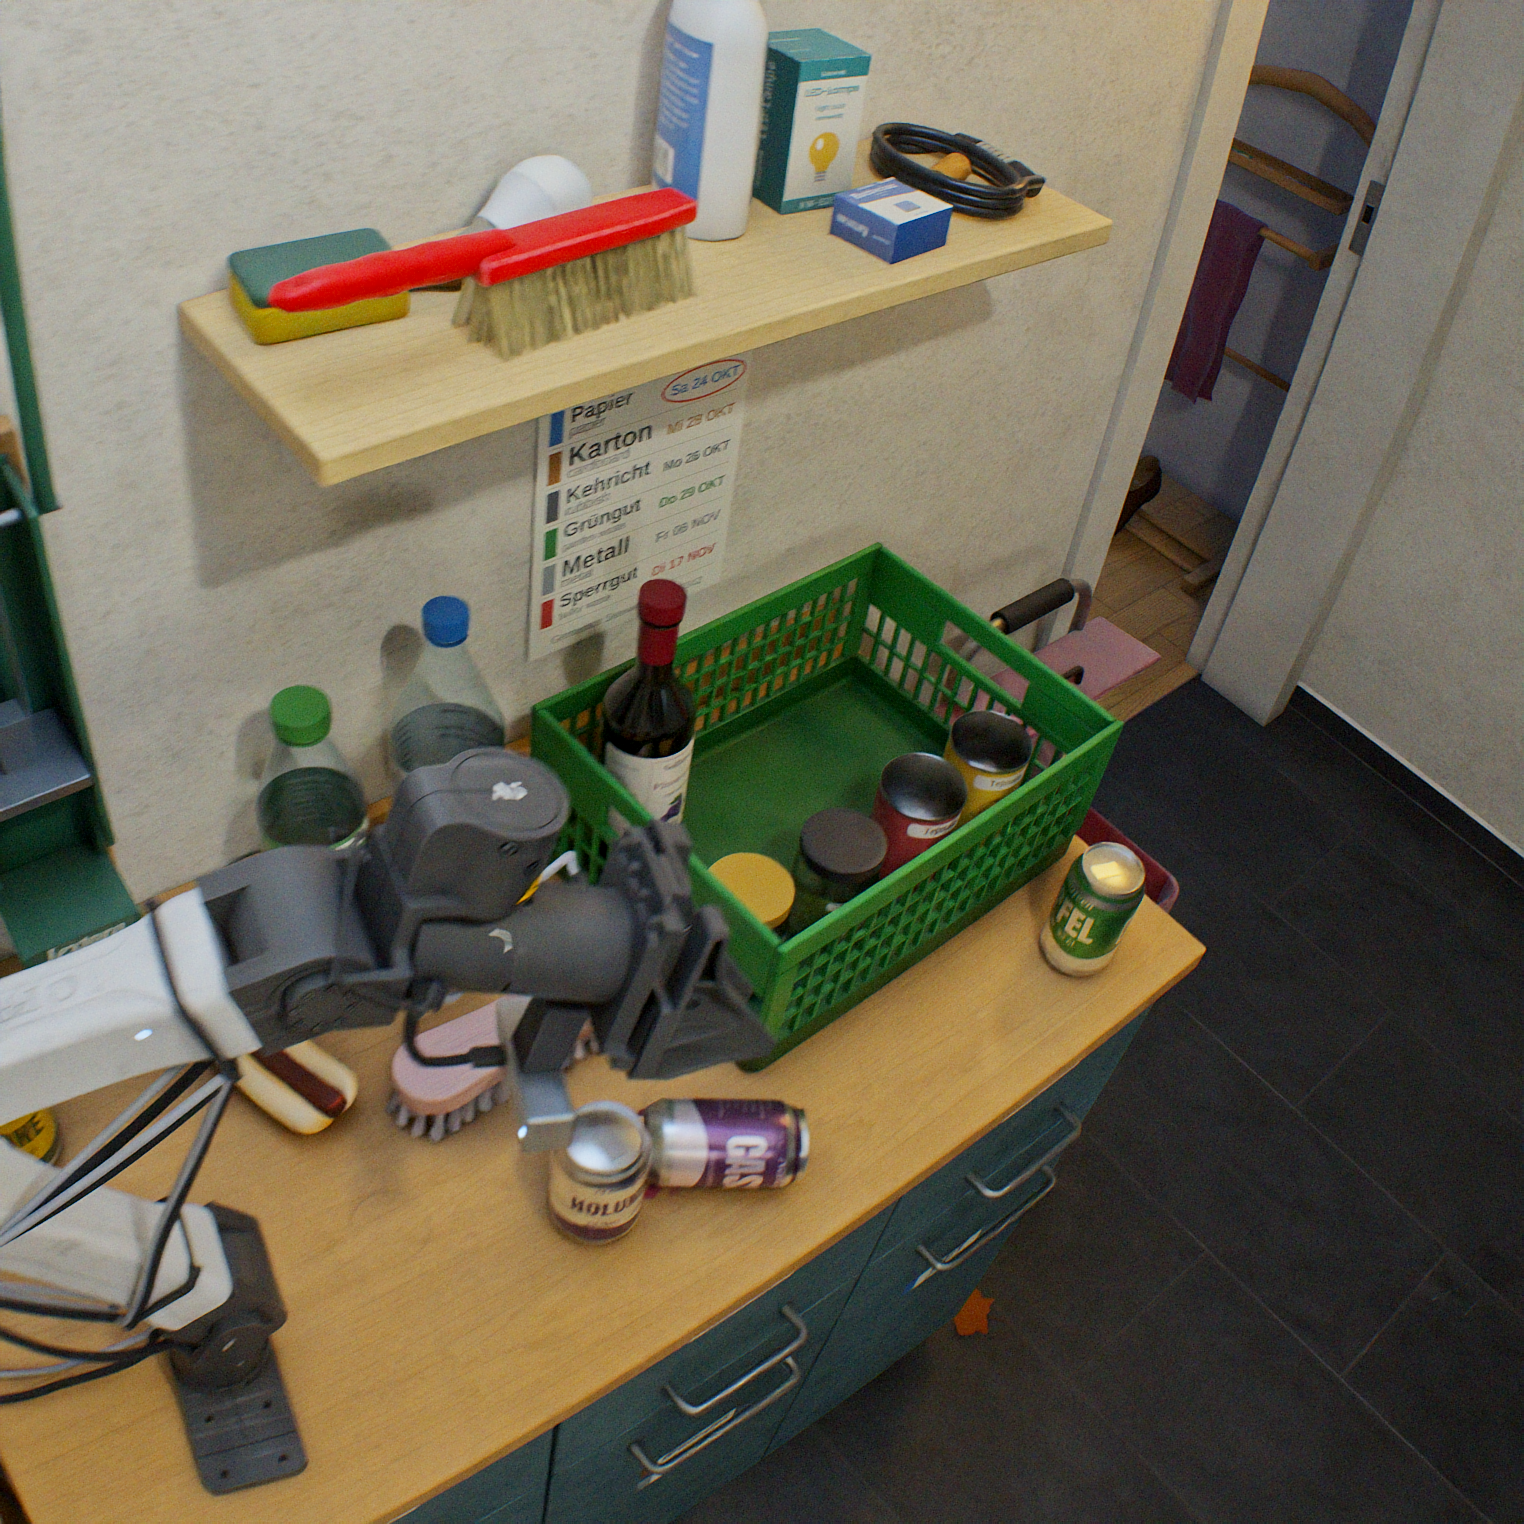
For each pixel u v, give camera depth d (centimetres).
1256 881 241.4
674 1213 99.0
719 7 85.2
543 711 115.0
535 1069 71.1
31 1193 67.7
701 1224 98.3
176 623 99.5
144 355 86.1
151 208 80.8
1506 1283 177.3
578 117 95.2
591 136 96.8
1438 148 203.0
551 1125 68.8
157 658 100.2
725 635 126.1
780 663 145.3
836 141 96.9
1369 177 217.1
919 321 130.4
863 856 112.2
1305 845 248.4
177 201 81.6
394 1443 84.2
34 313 80.0
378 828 64.3
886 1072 109.1
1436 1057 210.8
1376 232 218.3
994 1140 116.6
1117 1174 195.8
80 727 87.7
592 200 98.7
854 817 115.4
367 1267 94.2
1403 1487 154.2
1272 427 311.9
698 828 127.8
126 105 76.2
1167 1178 195.0
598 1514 122.0
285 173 84.8
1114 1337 175.3
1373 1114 202.6
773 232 96.4
